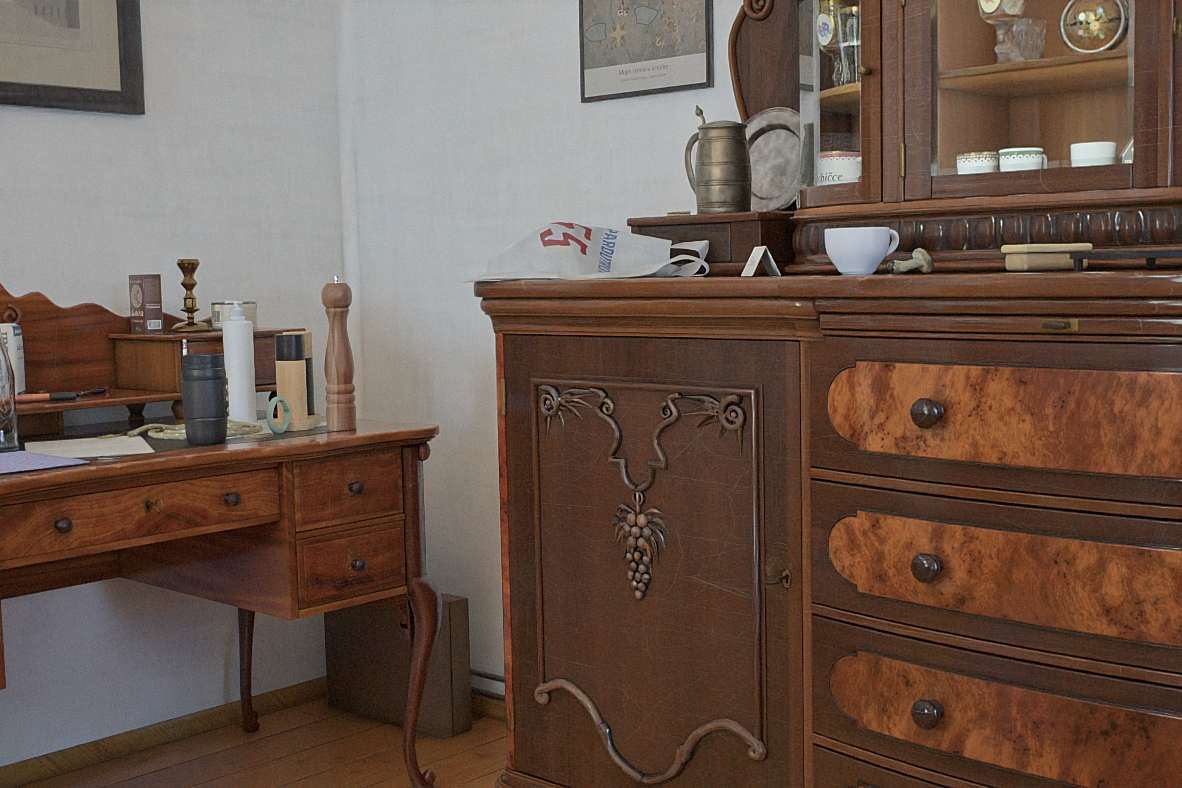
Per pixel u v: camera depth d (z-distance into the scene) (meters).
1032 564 1.688
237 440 2.645
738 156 2.514
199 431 2.580
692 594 2.124
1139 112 1.864
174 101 3.225
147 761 3.132
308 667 3.573
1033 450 1.675
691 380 2.096
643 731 2.213
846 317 1.853
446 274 3.382
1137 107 1.865
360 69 3.535
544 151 3.133
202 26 3.271
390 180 3.494
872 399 1.840
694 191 2.615
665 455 2.135
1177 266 1.826
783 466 1.998
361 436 2.695
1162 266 1.839
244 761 3.118
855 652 1.901
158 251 3.212
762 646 2.046
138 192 3.169
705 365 2.078
